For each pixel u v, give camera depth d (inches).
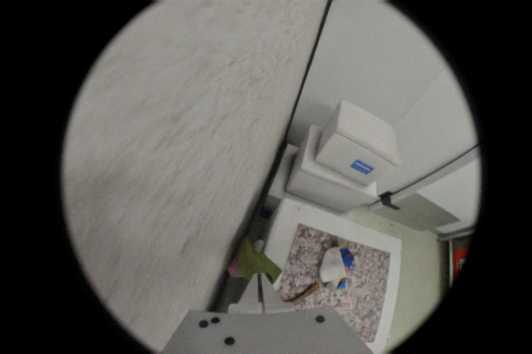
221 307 35.79
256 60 5.05
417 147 28.96
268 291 4.88
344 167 23.52
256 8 3.11
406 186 41.51
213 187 6.34
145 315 3.13
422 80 17.62
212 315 2.94
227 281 38.04
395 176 40.33
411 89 20.04
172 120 2.64
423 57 14.61
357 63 21.31
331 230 18.62
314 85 28.51
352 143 18.99
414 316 37.11
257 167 16.87
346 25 16.68
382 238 18.97
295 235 17.64
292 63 11.84
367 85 23.87
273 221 19.55
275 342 2.18
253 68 5.16
